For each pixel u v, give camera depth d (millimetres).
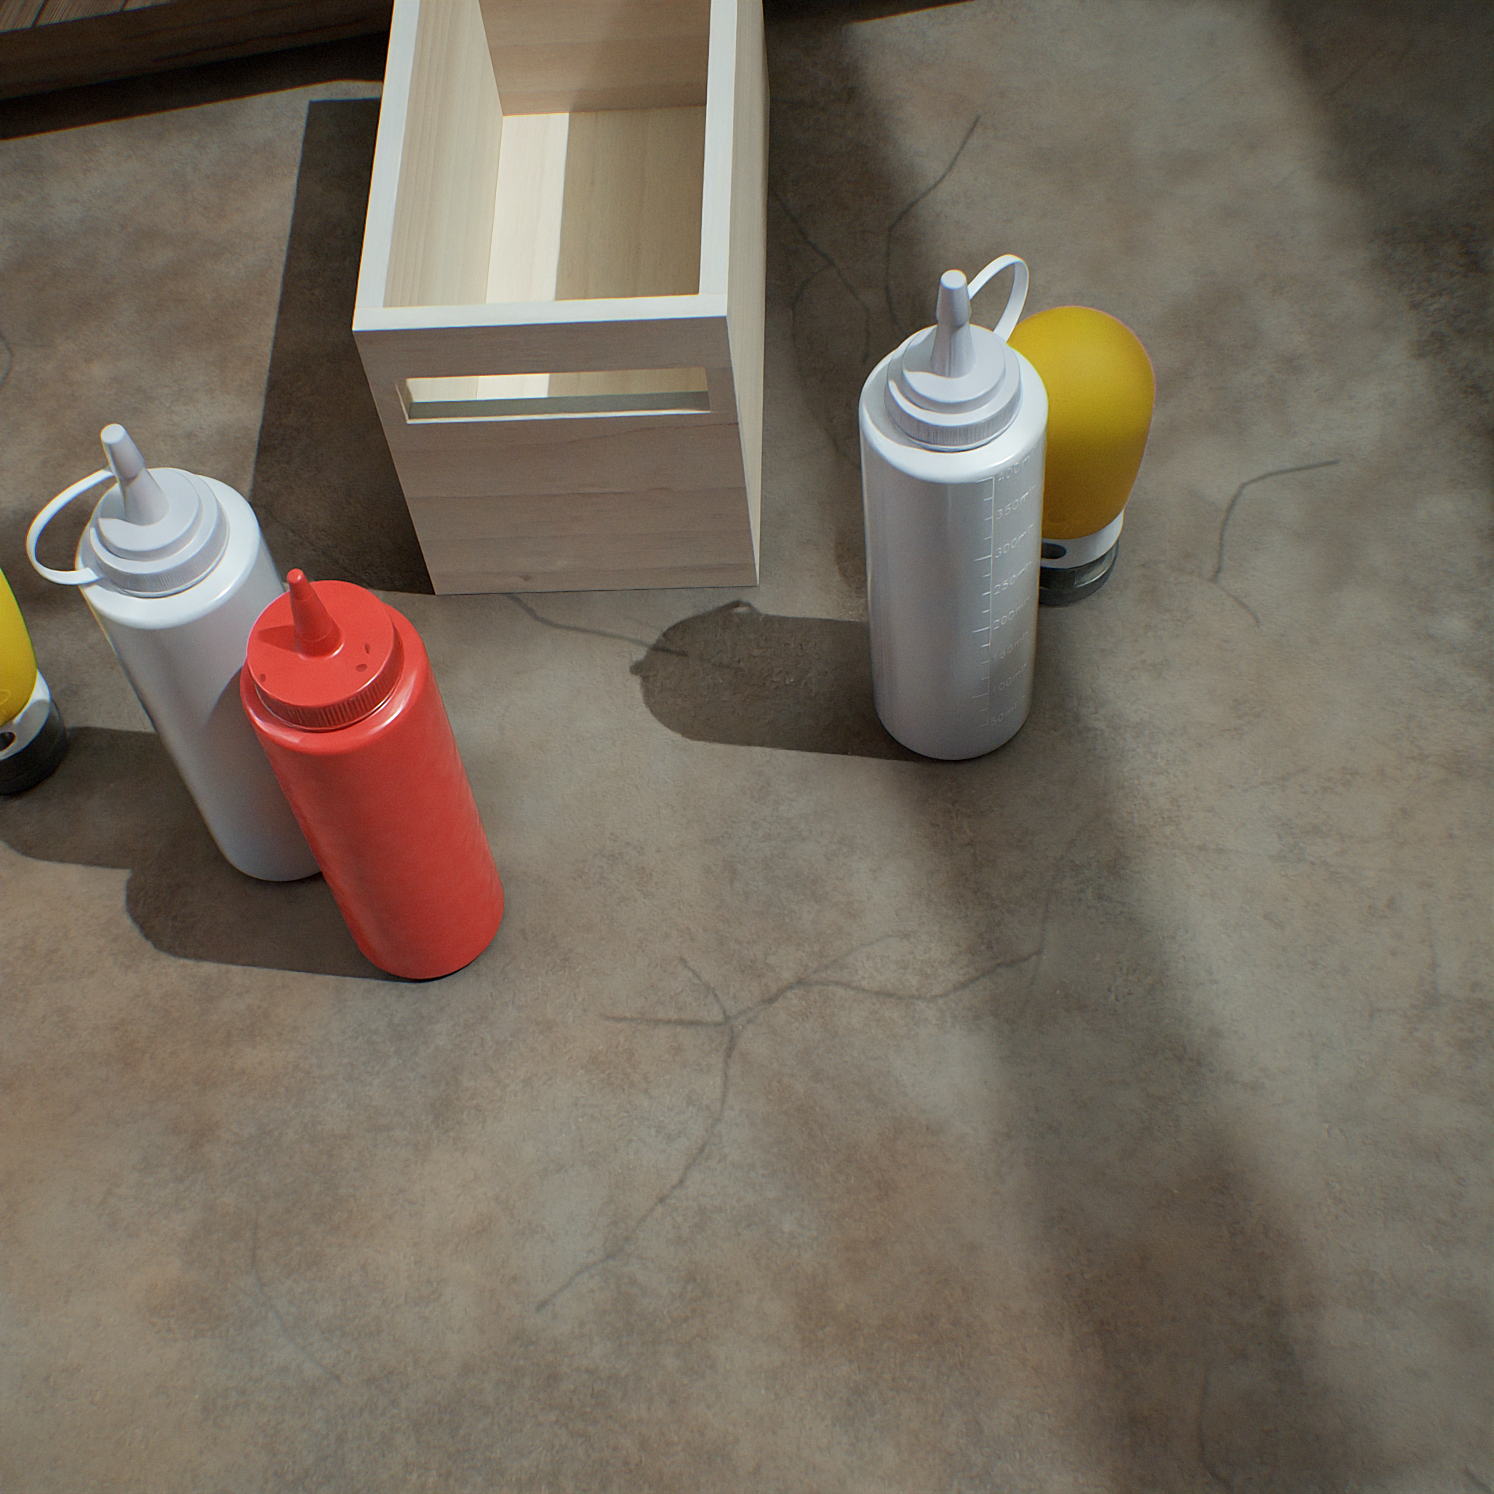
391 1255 800
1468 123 999
